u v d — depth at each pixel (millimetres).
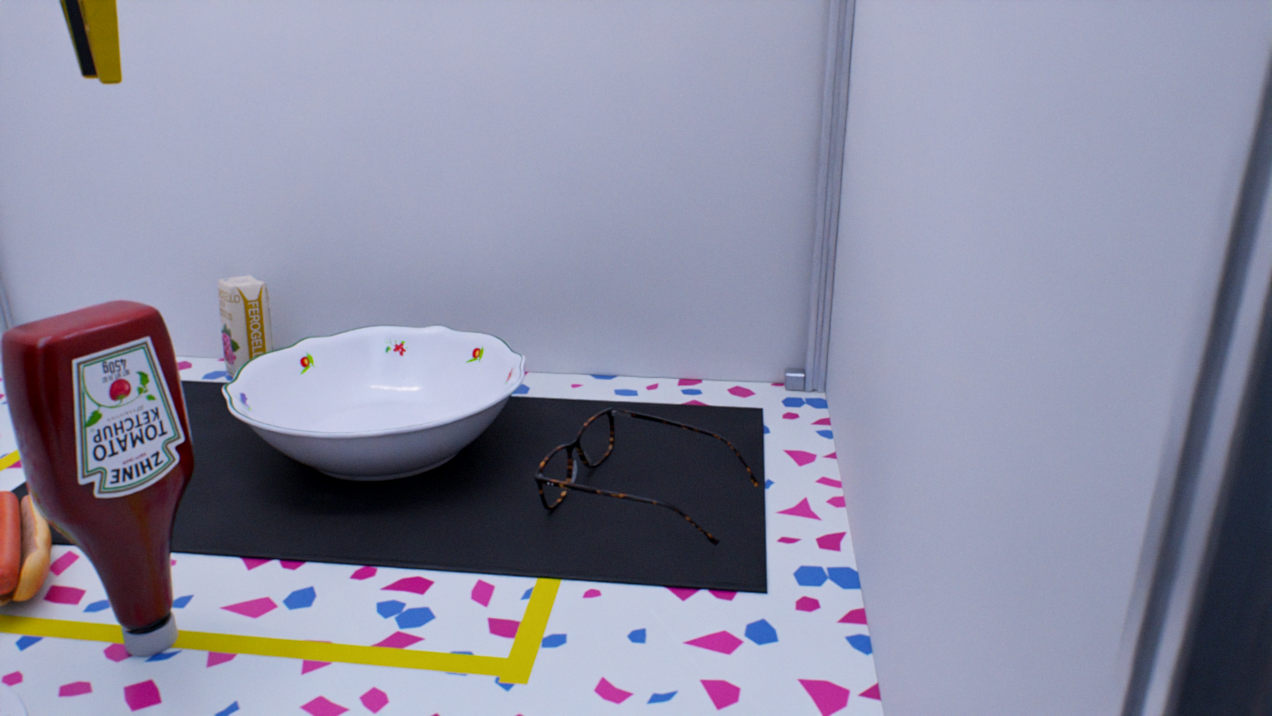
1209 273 136
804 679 543
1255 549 133
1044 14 284
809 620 595
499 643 574
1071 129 256
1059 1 270
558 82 886
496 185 927
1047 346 268
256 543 675
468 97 900
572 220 931
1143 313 205
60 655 563
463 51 886
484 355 879
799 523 706
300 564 654
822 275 905
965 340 366
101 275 1013
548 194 924
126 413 508
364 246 966
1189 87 188
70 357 477
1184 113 190
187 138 948
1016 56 312
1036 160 286
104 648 569
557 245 942
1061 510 251
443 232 951
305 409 844
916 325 469
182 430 542
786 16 842
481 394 860
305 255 977
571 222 932
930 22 466
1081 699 231
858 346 693
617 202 919
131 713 517
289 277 988
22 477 773
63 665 554
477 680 542
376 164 934
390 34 888
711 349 961
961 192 383
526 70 885
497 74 890
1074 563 240
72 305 1030
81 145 964
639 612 603
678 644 573
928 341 437
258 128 936
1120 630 210
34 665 554
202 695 530
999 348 317
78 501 495
